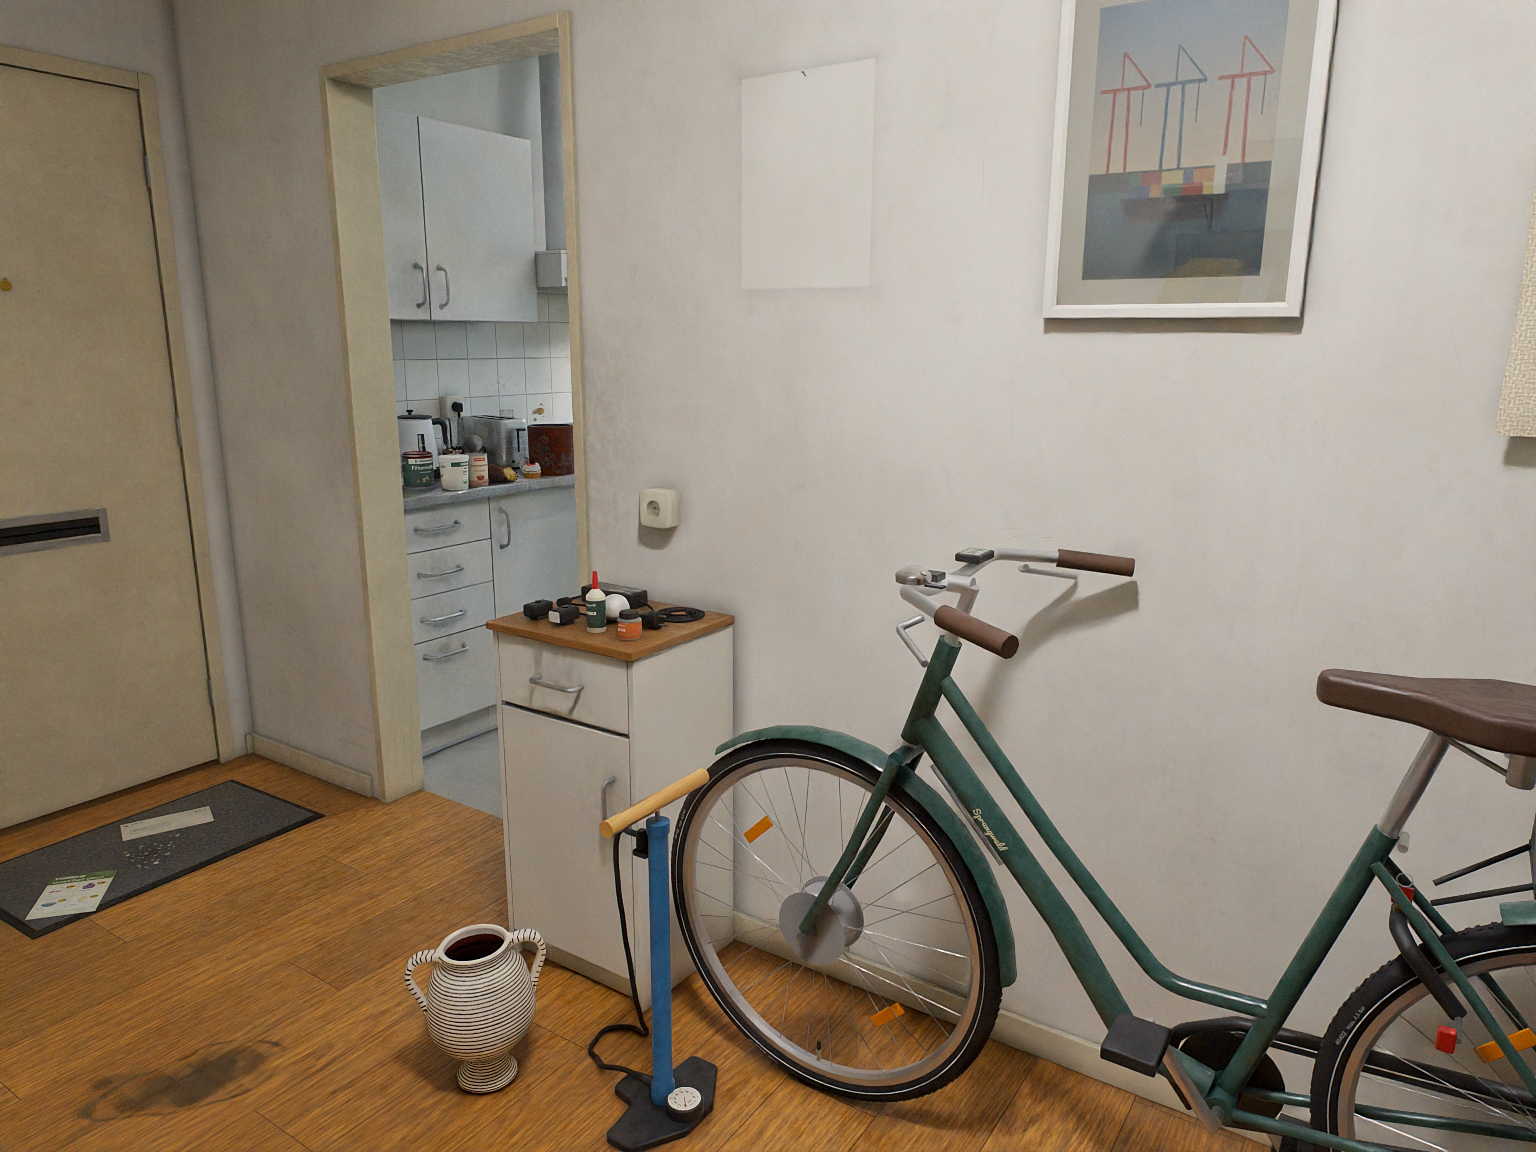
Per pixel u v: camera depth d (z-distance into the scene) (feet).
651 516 7.673
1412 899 4.459
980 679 6.579
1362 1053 4.655
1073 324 5.852
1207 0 5.140
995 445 6.238
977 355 6.196
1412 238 4.910
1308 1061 5.887
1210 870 5.994
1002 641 4.242
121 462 10.184
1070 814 6.410
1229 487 5.558
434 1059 6.748
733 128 6.832
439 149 11.453
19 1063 6.685
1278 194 5.128
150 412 10.348
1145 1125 6.219
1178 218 5.396
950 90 5.993
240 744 11.596
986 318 6.124
